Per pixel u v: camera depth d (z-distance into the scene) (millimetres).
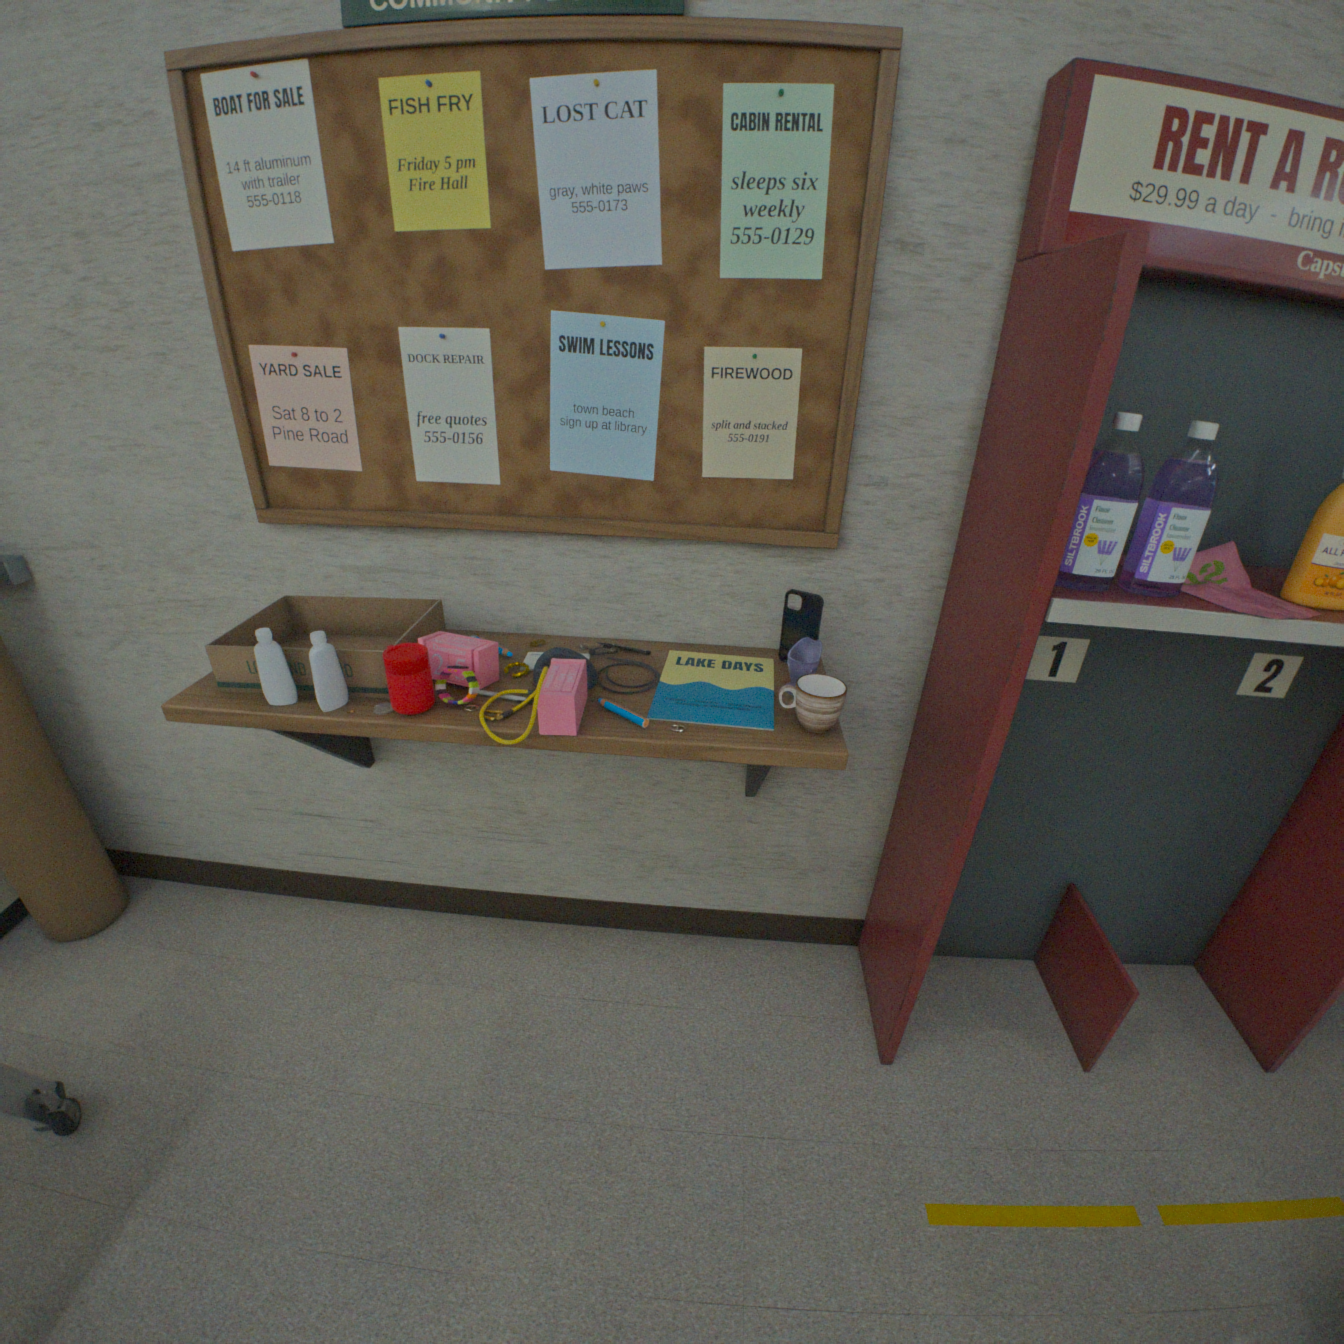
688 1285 1084
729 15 869
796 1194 1225
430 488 1231
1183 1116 1353
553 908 1794
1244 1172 1236
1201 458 1101
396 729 1047
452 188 985
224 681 1098
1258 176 828
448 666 1070
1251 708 1333
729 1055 1487
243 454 1207
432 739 1052
